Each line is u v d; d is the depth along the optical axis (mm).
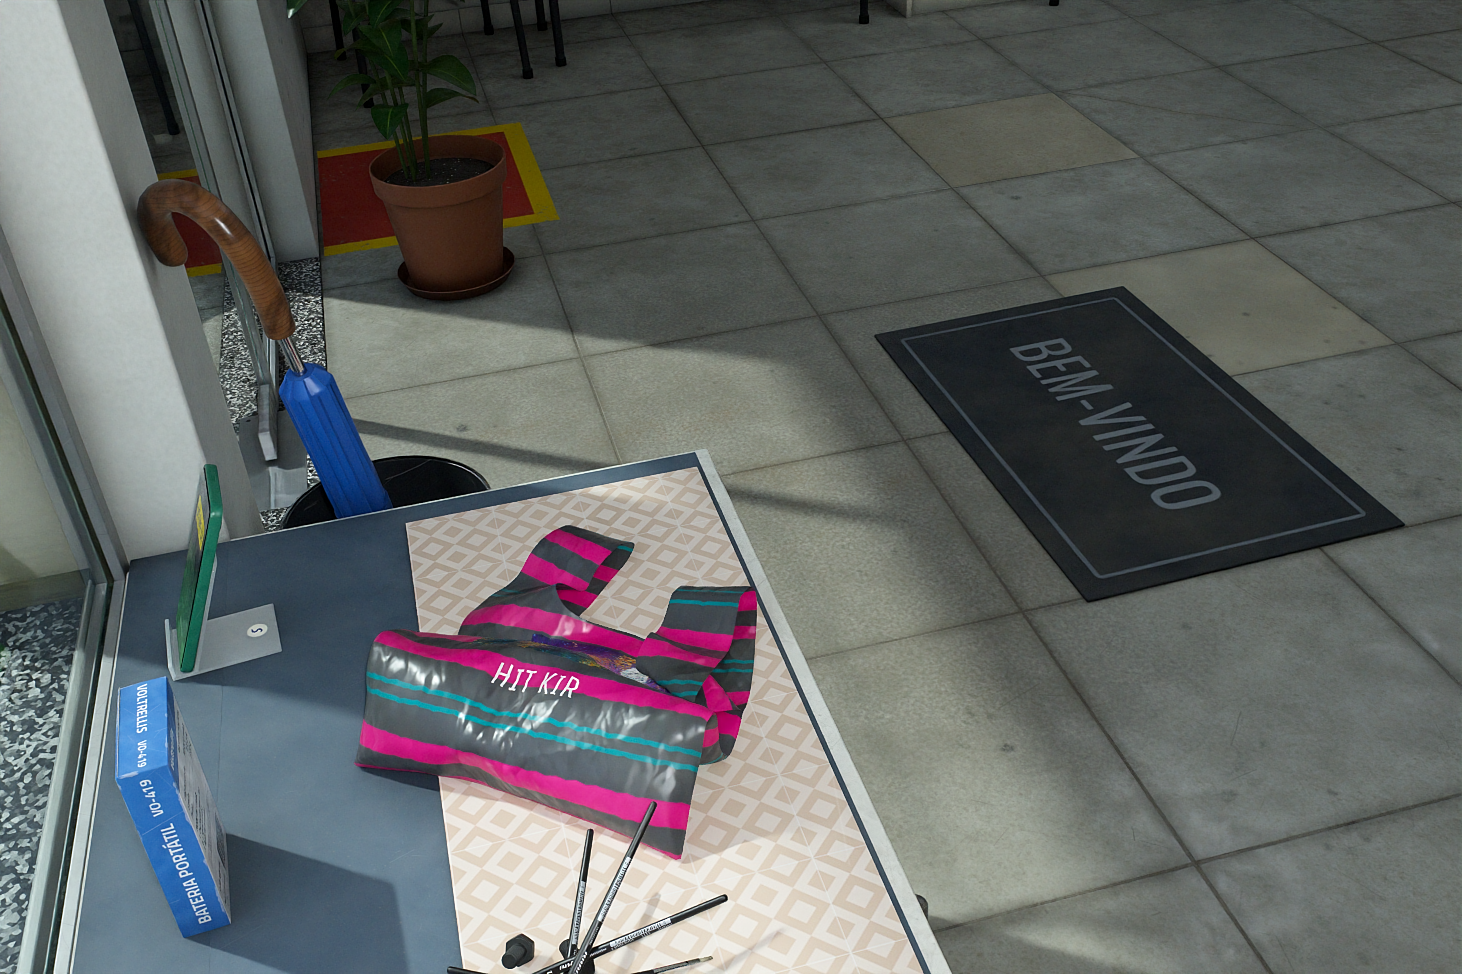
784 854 891
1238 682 1791
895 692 1809
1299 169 3064
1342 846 1572
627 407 2414
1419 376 2356
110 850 929
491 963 837
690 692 981
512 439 2351
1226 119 3319
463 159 2820
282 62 3019
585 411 2411
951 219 2956
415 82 2624
